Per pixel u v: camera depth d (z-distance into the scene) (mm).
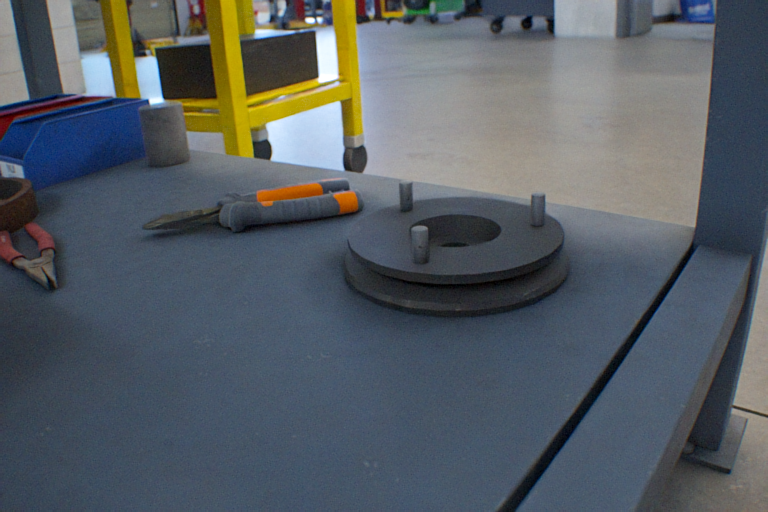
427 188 612
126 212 608
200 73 1107
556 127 1737
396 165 1441
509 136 1657
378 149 1600
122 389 318
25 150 795
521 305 375
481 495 237
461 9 8996
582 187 1210
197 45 1086
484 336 348
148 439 279
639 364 310
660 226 484
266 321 380
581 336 340
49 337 375
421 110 2094
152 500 242
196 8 12275
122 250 510
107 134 786
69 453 271
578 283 401
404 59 3823
